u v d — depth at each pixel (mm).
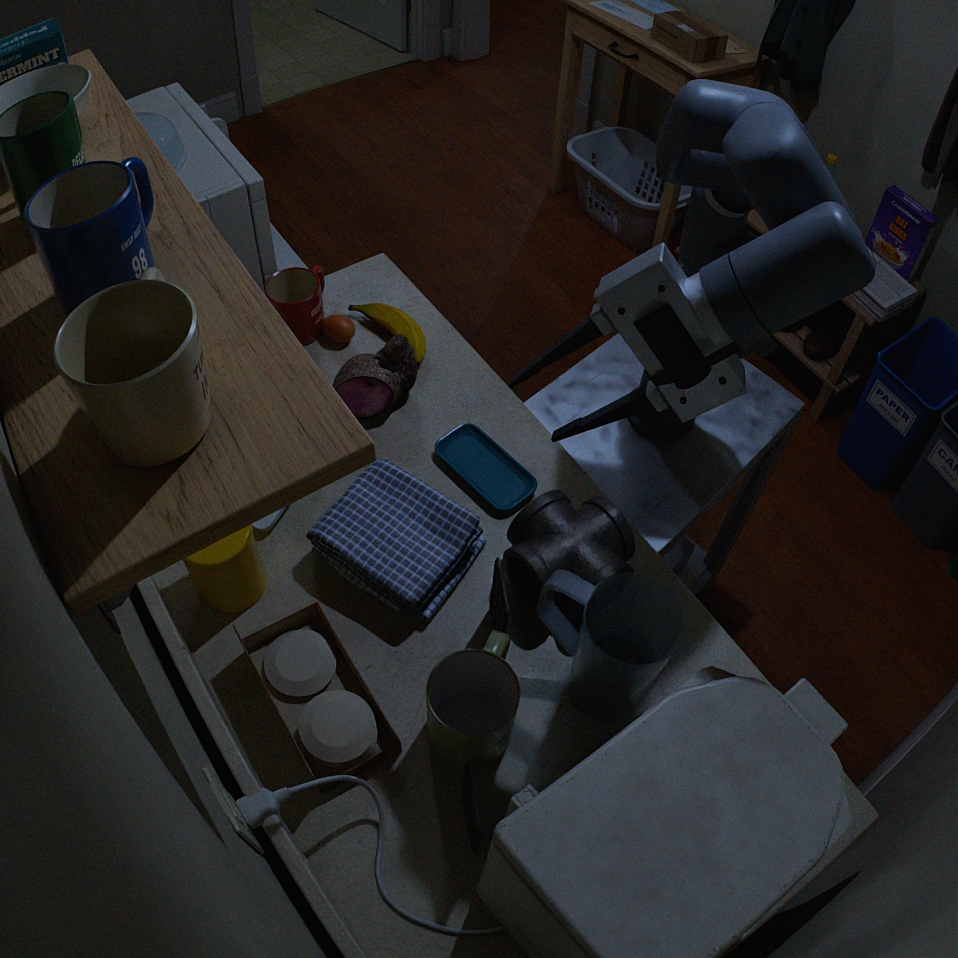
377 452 1181
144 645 833
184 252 610
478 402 1239
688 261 1149
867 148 2118
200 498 481
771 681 1944
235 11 2915
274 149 3183
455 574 1048
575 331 713
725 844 579
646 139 2847
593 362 1529
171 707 765
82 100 672
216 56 3049
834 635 2015
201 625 1019
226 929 362
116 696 466
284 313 1235
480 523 1118
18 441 502
